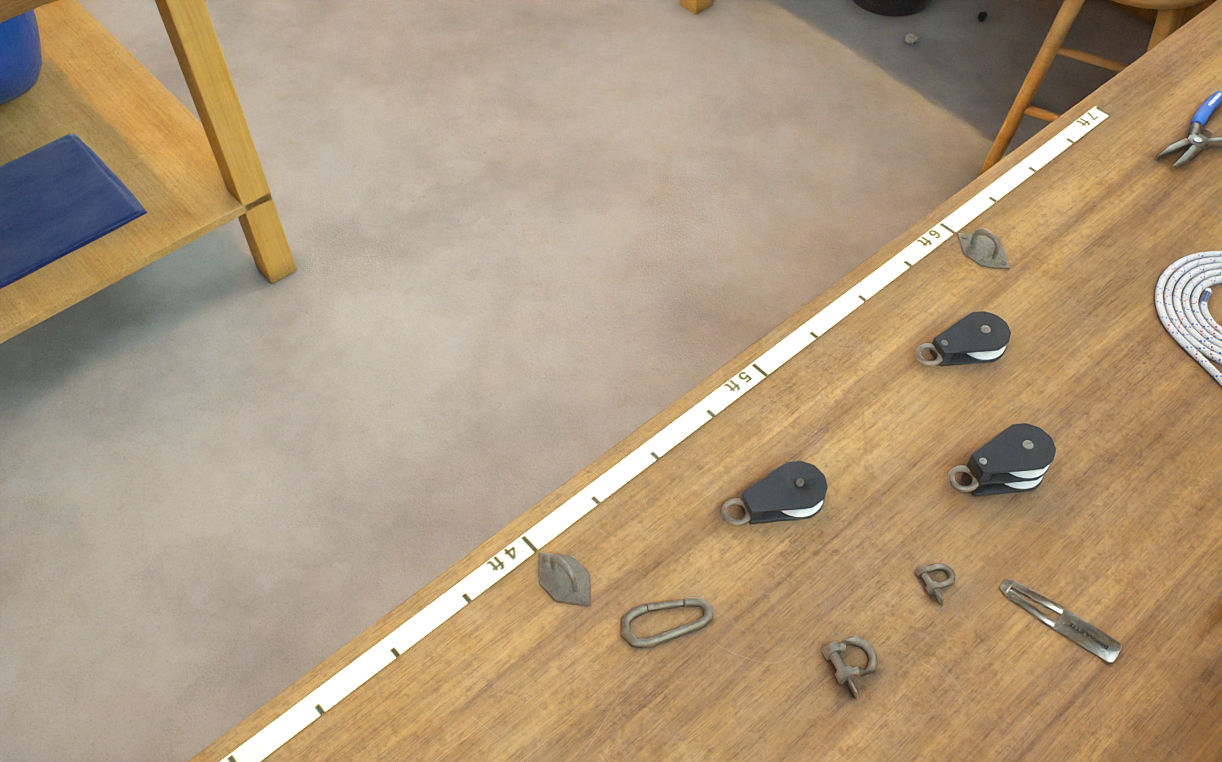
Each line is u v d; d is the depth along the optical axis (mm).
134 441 2090
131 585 1915
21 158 2217
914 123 2615
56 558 1946
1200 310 1215
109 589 1911
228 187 2152
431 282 2323
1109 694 964
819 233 2404
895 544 1051
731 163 2535
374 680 973
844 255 2366
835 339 1198
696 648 990
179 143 2250
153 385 2167
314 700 962
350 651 989
